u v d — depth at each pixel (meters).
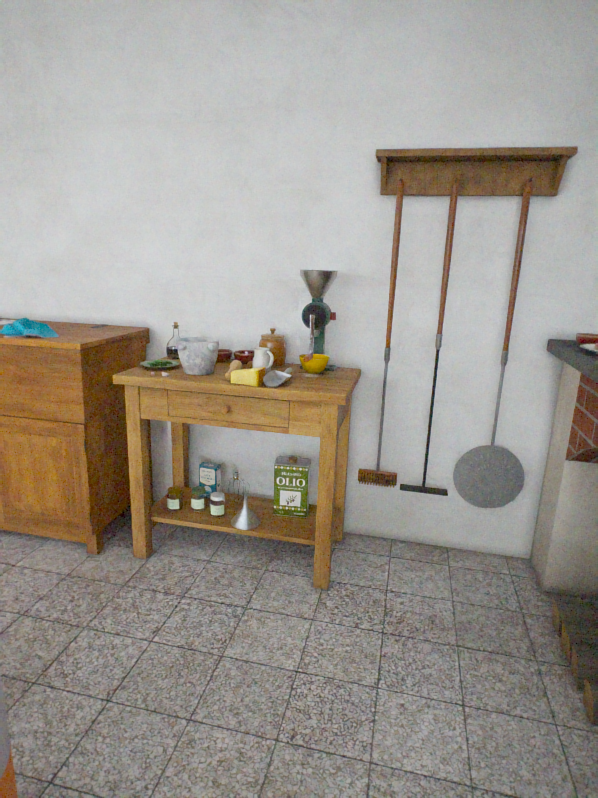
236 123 2.119
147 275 2.369
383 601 1.962
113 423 2.231
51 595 1.931
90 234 2.386
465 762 1.333
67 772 1.271
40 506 2.178
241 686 1.547
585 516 1.949
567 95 1.842
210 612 1.868
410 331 2.165
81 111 2.254
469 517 2.302
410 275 2.112
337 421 1.843
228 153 2.156
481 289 2.064
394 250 2.010
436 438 2.251
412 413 2.248
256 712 1.460
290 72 2.027
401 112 1.974
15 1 2.202
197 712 1.453
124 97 2.198
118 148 2.257
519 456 2.189
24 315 2.571
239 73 2.070
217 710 1.461
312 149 2.076
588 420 1.711
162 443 2.570
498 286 2.047
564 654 1.721
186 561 2.179
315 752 1.346
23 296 2.546
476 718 1.464
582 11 1.774
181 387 1.912
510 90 1.876
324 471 1.897
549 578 2.039
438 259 2.073
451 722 1.449
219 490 2.389
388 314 2.078
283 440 2.417
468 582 2.100
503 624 1.857
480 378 2.148
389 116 1.986
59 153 2.325
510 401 2.143
